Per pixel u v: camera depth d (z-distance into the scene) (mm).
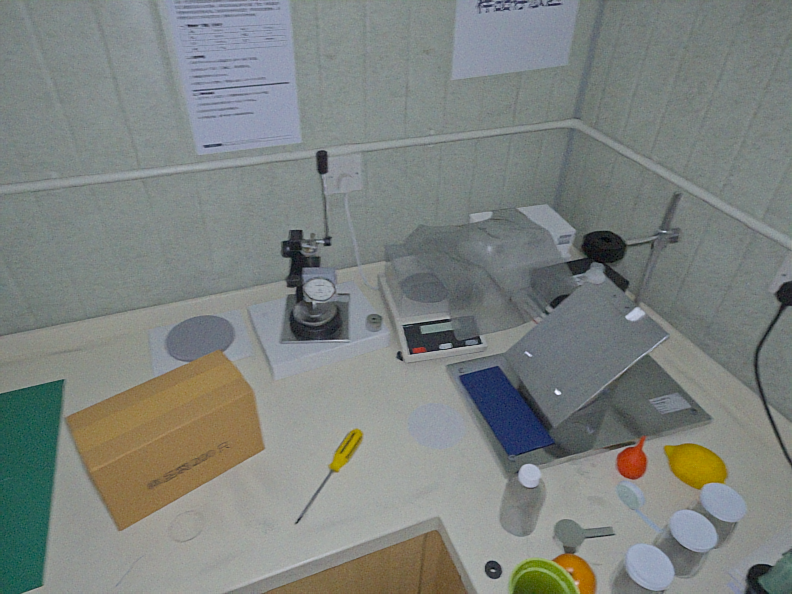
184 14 955
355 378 1155
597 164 1354
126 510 859
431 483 956
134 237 1153
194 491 936
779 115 925
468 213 1445
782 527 903
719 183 1054
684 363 1205
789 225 947
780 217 959
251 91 1068
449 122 1267
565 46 1261
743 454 1018
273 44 1034
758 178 981
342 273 1386
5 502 912
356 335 1197
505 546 867
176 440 853
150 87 1002
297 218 1267
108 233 1129
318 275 1081
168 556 846
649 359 1174
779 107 923
